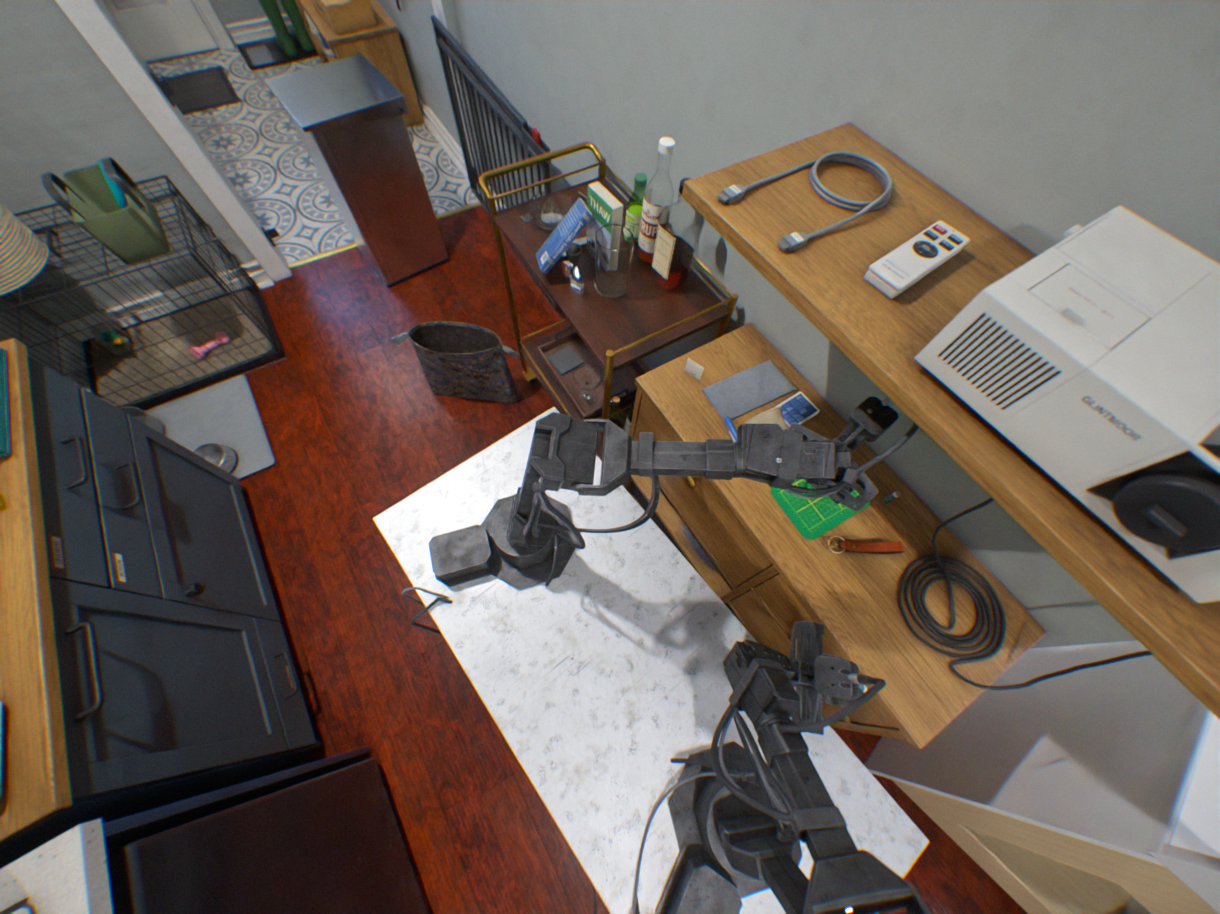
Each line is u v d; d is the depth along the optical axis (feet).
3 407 3.014
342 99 5.302
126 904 1.926
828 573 2.799
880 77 2.145
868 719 2.789
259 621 4.441
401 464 5.865
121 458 3.788
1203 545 1.156
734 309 3.813
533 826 4.283
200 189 5.845
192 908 2.120
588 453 1.908
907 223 2.003
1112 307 1.313
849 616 2.690
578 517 3.239
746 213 1.988
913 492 3.068
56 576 2.765
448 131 8.444
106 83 4.771
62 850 1.835
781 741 1.721
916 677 2.558
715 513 3.332
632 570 3.089
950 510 2.907
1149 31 1.454
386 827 3.932
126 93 4.896
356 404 6.232
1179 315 1.310
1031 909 3.738
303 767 3.454
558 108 4.746
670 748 2.642
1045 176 1.816
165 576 3.589
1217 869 1.998
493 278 7.383
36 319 5.962
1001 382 1.404
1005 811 3.034
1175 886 2.259
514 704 2.708
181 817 2.479
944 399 1.587
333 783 3.555
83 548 3.031
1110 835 2.454
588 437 1.940
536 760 2.589
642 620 2.948
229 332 6.503
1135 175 1.615
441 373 5.764
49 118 4.754
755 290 3.499
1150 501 1.204
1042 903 3.521
